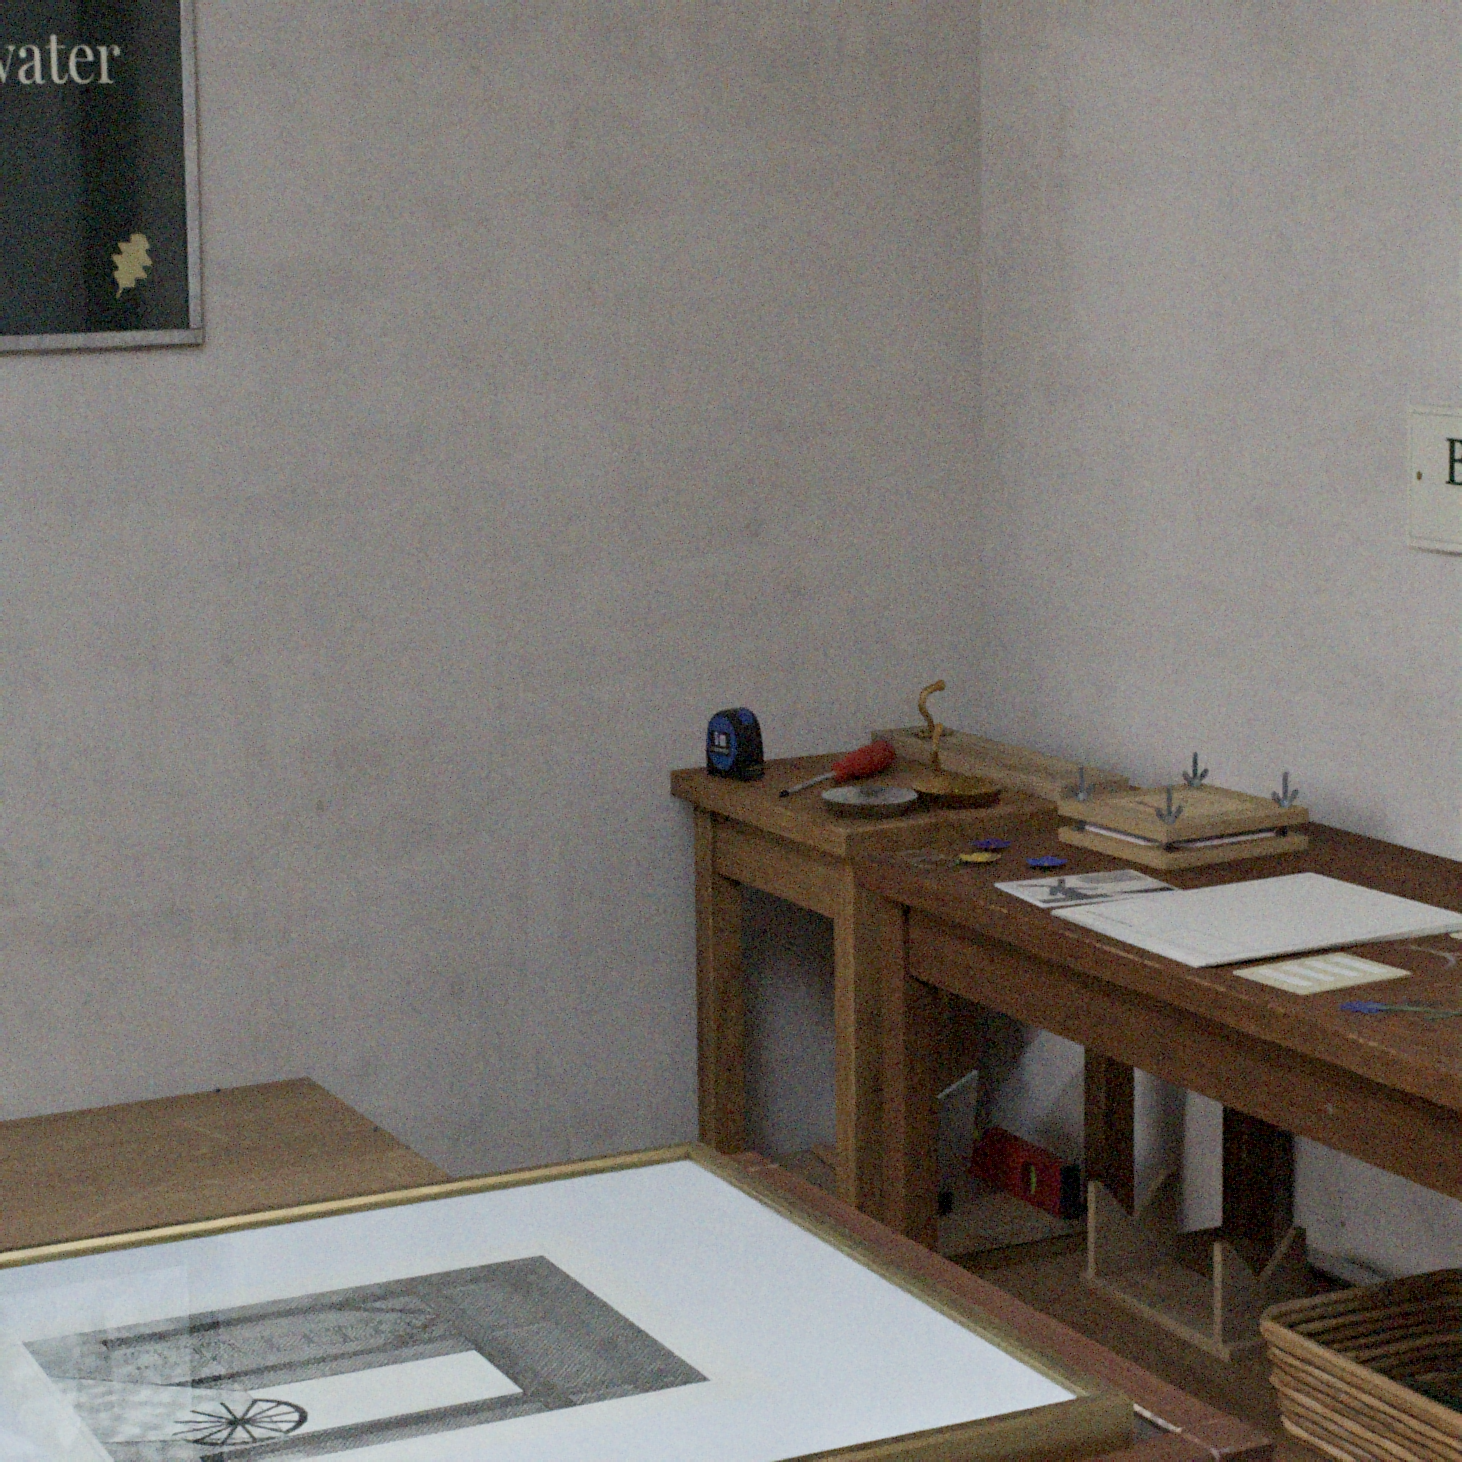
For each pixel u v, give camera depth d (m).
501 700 3.719
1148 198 3.624
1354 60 3.282
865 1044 3.469
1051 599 3.858
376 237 3.596
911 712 3.967
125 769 3.525
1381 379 3.276
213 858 3.581
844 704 3.924
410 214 3.612
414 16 3.591
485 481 3.684
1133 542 3.695
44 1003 3.510
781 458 3.852
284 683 3.598
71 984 3.521
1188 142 3.549
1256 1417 2.956
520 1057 3.773
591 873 3.792
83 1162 3.328
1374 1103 2.585
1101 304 3.722
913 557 3.947
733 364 3.811
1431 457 3.199
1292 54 3.373
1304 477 3.401
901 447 3.925
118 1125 3.459
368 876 3.666
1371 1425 2.775
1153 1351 3.128
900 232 3.896
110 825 3.524
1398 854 3.240
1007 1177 3.699
